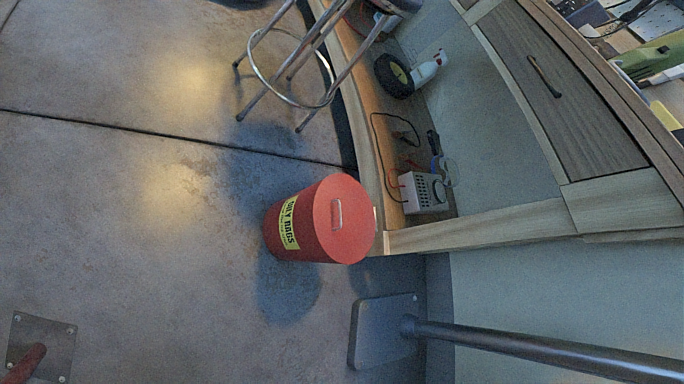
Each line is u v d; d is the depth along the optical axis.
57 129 0.985
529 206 0.246
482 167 0.607
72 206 0.872
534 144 0.404
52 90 1.055
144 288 0.776
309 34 0.635
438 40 0.848
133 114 1.030
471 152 0.667
